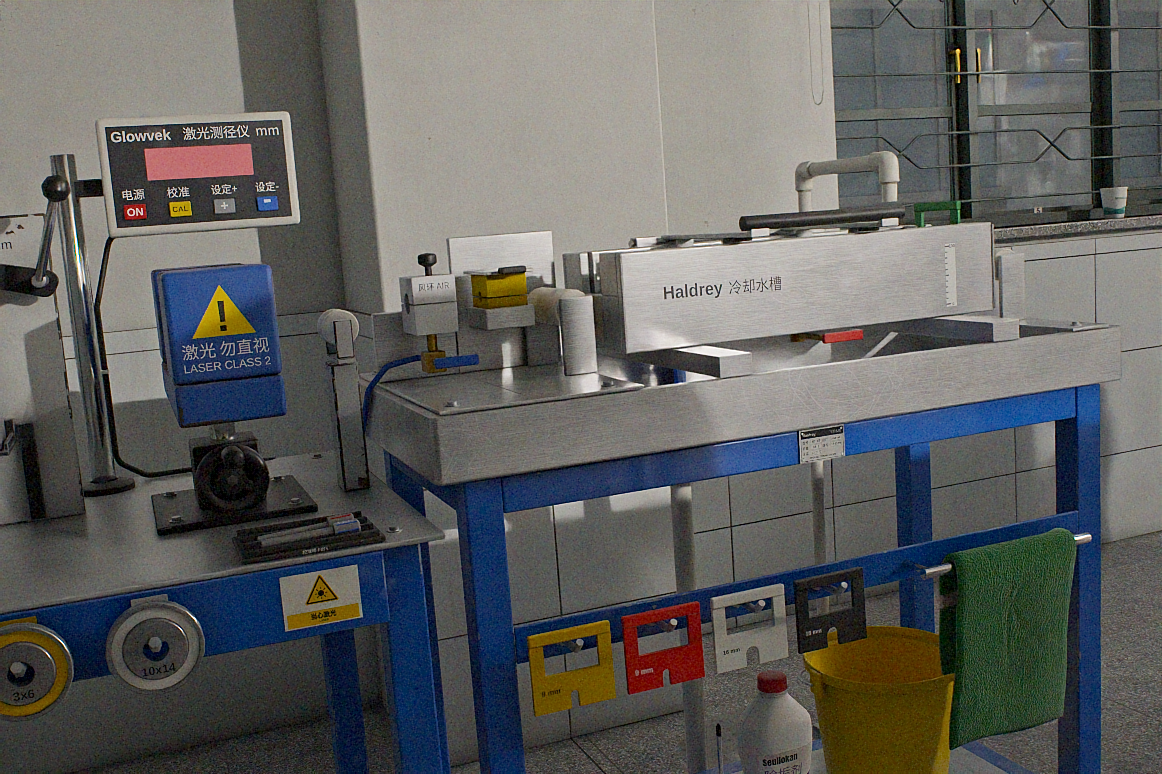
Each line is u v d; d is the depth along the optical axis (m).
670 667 1.237
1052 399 1.438
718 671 1.259
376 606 1.067
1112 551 3.334
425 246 2.177
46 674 0.938
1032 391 1.411
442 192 2.179
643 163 2.326
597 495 1.218
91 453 1.381
